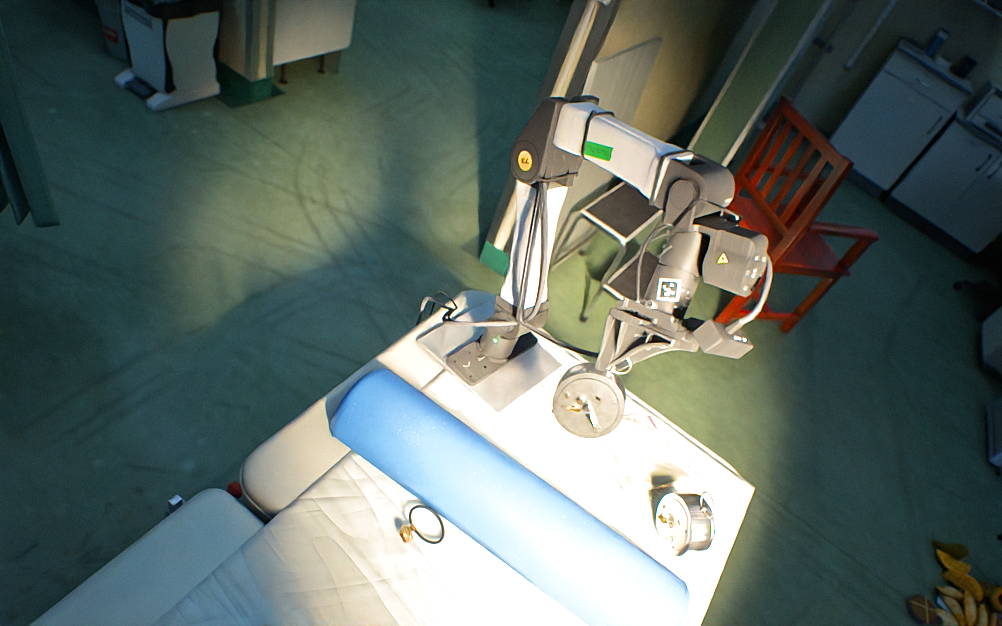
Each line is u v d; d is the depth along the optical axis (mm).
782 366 2673
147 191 2125
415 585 830
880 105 4034
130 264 1906
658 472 1076
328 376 1881
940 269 4006
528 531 862
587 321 2430
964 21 3810
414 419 900
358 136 2737
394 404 905
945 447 2713
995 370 3280
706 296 2818
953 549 2196
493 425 1039
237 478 1594
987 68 3883
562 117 782
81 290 1791
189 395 1695
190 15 2233
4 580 1283
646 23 1959
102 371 1655
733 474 1147
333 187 2454
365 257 2258
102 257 1889
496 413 1045
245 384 1773
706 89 3545
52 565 1332
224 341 1840
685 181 681
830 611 1931
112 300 1804
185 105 2498
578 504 995
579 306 2473
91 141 2195
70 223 1932
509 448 1020
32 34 2498
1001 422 2825
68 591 1312
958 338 3449
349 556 826
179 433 1618
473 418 1035
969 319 3670
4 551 1316
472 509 874
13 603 1263
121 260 1905
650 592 847
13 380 1558
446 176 2753
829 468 2356
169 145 2311
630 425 1131
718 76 3605
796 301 3065
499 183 2854
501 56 3797
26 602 1272
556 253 2315
